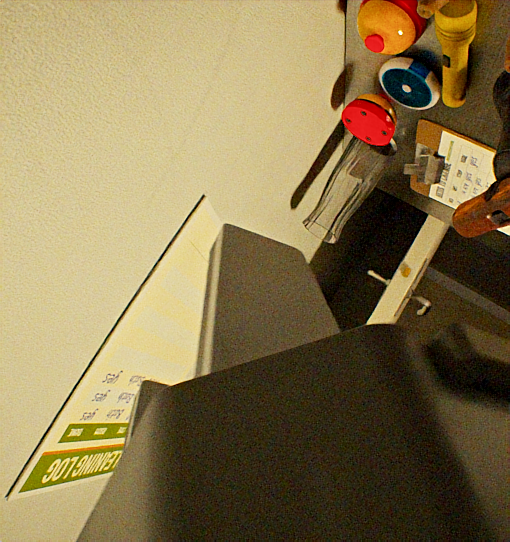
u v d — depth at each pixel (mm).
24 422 443
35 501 546
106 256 431
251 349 77
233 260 95
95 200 377
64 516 654
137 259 483
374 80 696
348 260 1883
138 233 460
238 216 660
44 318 394
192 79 404
